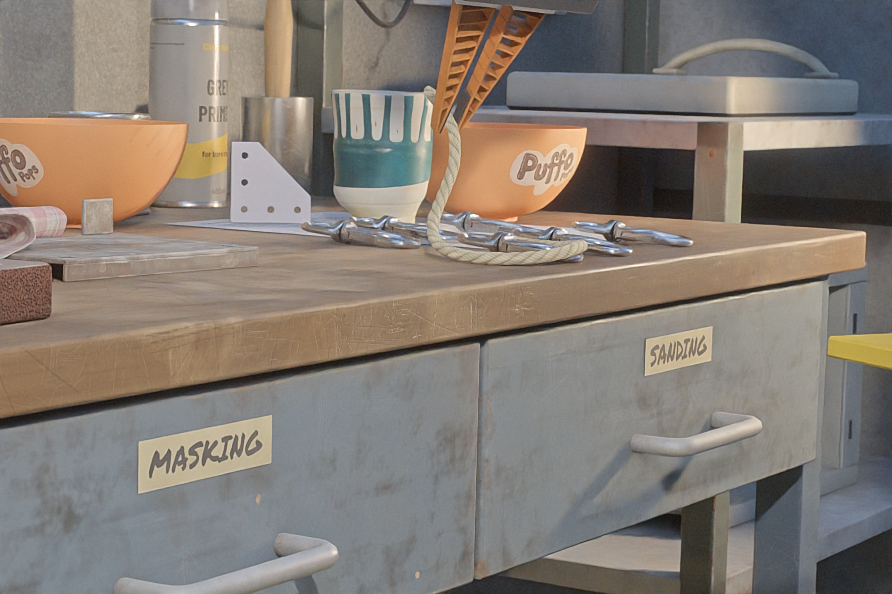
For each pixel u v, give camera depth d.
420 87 2.253
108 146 1.471
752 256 1.509
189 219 1.637
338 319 1.088
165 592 0.957
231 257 1.252
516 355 1.260
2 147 1.480
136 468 0.977
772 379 1.578
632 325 1.382
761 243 1.540
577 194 2.557
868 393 2.554
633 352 1.386
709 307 1.477
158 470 0.990
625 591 1.911
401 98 1.575
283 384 1.068
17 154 1.475
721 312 1.494
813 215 2.575
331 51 2.052
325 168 2.059
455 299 1.181
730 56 2.617
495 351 1.239
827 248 1.624
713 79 2.024
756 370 1.552
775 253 1.543
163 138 1.499
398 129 1.580
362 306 1.105
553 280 1.272
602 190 2.610
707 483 1.497
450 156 1.403
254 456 1.051
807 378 1.634
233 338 1.016
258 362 1.034
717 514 1.864
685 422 1.459
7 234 1.237
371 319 1.113
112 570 0.969
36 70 1.766
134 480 0.977
